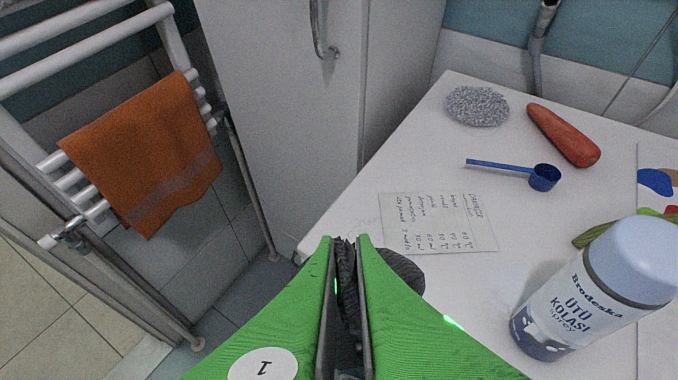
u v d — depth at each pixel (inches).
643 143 22.17
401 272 5.02
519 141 22.81
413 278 4.99
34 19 20.54
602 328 11.02
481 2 25.28
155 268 37.92
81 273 30.27
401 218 19.27
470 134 23.38
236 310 50.44
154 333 42.08
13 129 19.54
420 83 29.92
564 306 11.57
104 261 28.86
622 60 22.82
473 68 28.92
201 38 30.35
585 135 20.84
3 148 22.10
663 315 15.52
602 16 21.90
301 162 30.27
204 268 45.42
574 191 20.11
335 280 4.24
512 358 14.73
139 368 45.81
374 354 2.46
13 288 53.77
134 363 46.22
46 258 26.99
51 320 50.44
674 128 23.70
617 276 9.48
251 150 34.23
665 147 22.03
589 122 23.72
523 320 14.12
